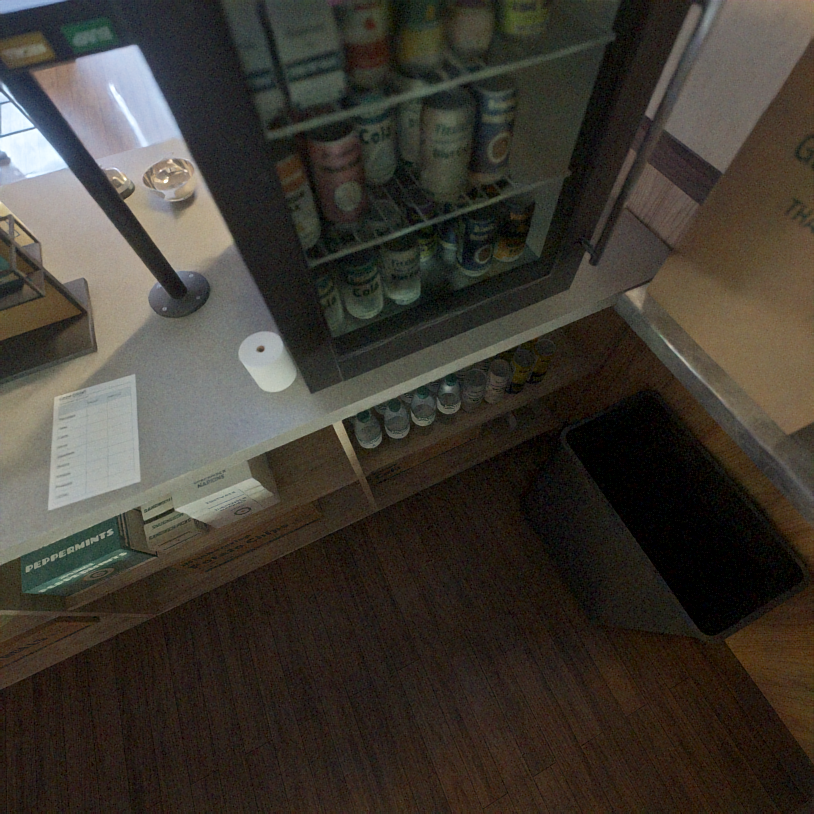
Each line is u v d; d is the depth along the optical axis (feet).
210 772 3.999
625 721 4.098
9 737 4.163
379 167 1.938
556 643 4.416
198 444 2.269
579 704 4.169
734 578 3.398
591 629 4.467
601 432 3.912
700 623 2.982
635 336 3.523
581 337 4.035
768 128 1.531
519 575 4.730
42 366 2.490
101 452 2.259
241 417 2.338
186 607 4.666
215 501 2.994
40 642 3.965
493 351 2.592
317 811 3.850
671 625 2.929
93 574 3.063
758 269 1.756
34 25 1.443
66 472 2.212
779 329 1.775
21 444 2.296
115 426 2.330
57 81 10.027
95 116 9.285
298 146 1.779
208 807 3.882
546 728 4.088
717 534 3.393
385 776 3.952
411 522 5.032
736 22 2.057
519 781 3.911
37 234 3.076
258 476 3.100
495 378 3.463
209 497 2.903
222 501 3.041
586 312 2.718
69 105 9.521
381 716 4.165
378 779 3.943
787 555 2.877
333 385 2.419
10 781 4.006
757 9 1.965
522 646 4.411
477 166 1.923
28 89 1.658
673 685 4.222
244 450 2.260
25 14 1.416
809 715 3.431
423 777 3.942
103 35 1.521
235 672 4.369
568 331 4.191
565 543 4.182
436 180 1.846
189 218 3.114
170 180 3.258
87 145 8.784
